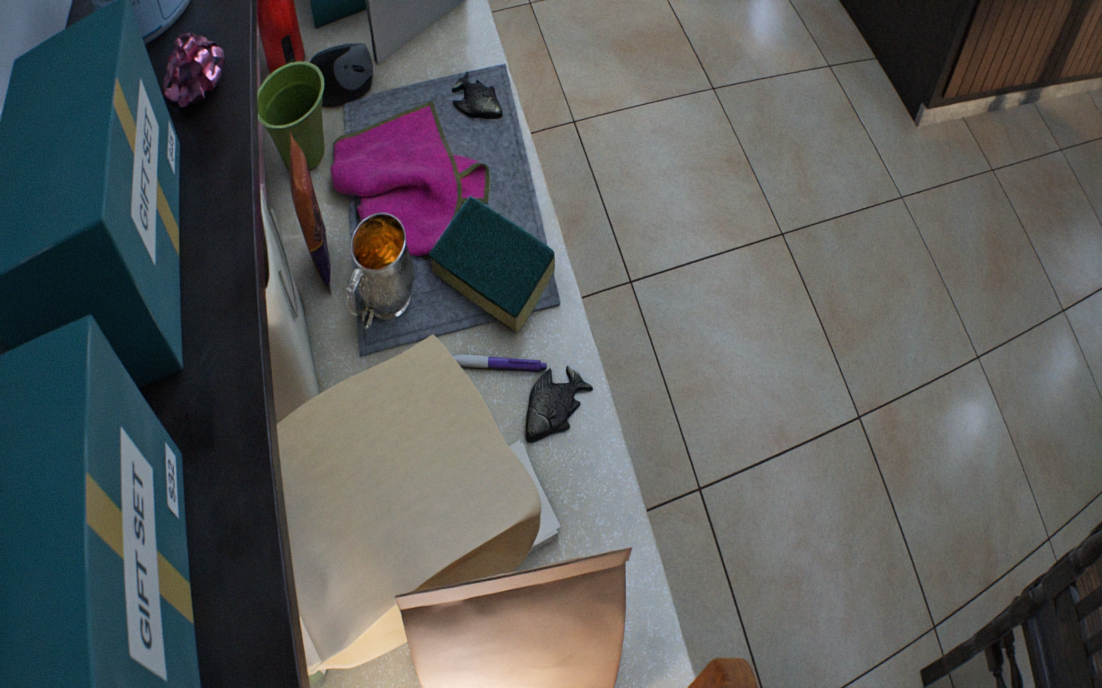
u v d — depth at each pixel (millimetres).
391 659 829
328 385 980
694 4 2719
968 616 1723
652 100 2480
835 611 1749
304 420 765
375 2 1159
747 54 2605
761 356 2063
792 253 2219
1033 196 2385
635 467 1919
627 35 2623
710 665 501
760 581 1788
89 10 639
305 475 725
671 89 2506
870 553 1812
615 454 945
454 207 1092
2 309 349
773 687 1671
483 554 798
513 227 1047
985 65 2298
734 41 2633
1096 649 997
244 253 499
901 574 1784
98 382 319
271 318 789
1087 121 2620
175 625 357
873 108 2519
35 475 284
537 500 792
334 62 1163
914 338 2097
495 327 1022
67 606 259
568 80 2512
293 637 389
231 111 560
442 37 1274
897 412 1990
